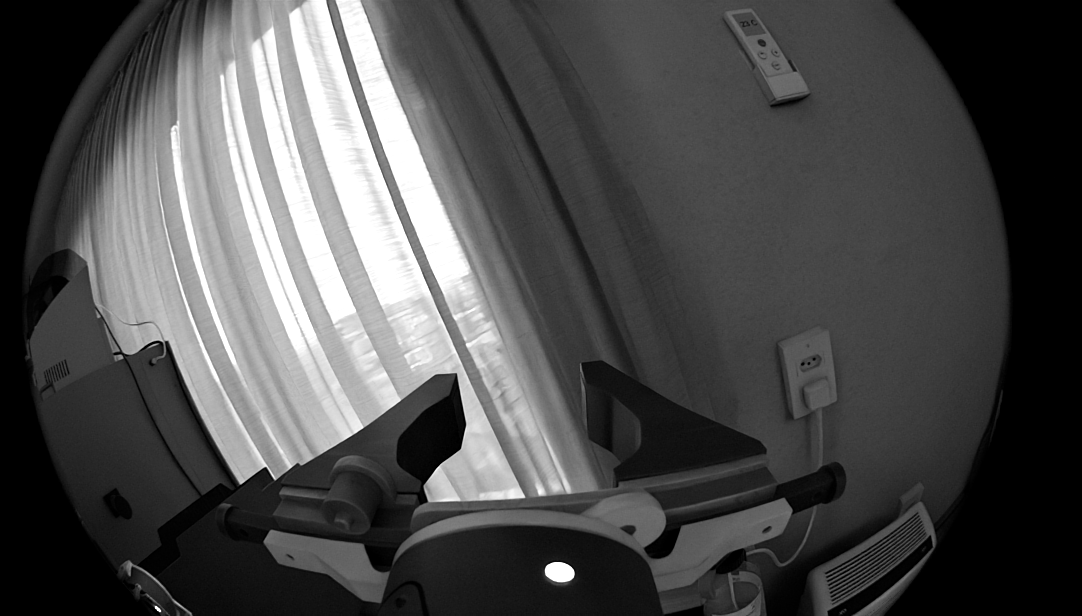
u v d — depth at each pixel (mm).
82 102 537
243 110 502
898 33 304
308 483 104
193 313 609
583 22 483
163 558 273
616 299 462
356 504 84
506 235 468
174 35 536
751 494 88
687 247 526
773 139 465
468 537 67
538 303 472
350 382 549
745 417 554
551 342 483
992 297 354
